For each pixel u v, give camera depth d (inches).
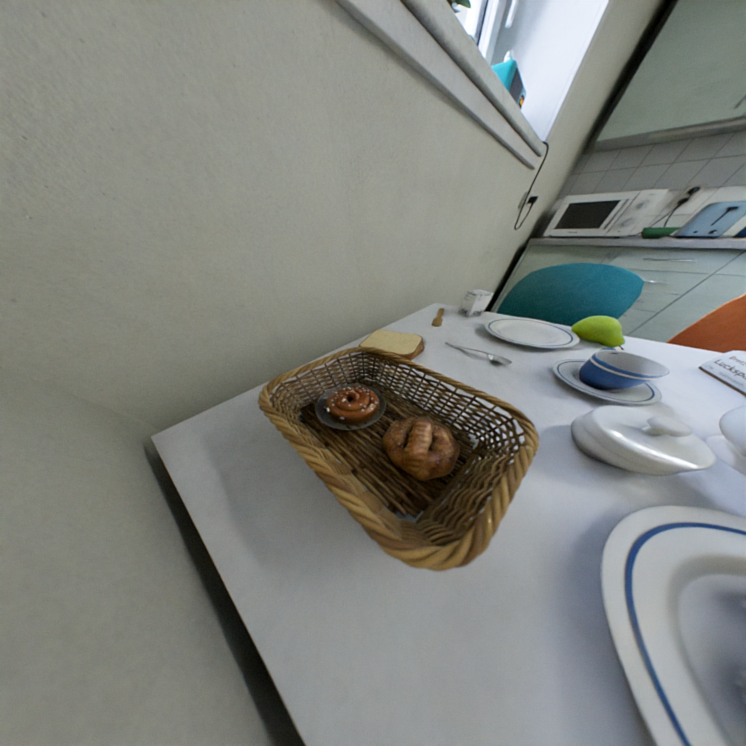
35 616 3.37
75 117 6.20
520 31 25.86
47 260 7.18
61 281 7.62
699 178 45.87
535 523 6.67
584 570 5.74
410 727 3.97
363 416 9.15
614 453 7.37
